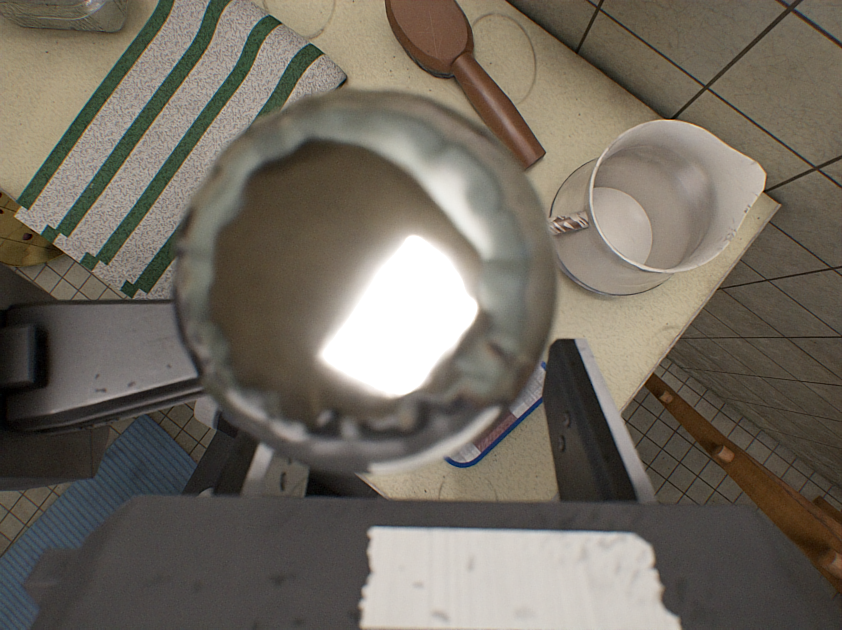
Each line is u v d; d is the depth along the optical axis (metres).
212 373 0.053
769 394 1.021
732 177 0.377
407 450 0.052
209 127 0.505
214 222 0.052
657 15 0.422
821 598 0.079
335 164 0.051
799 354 0.780
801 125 0.420
